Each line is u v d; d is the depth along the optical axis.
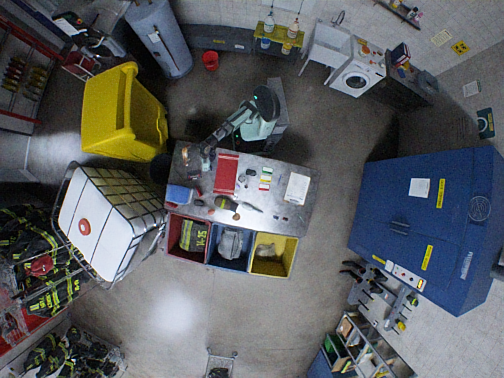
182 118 2.463
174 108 2.447
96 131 1.143
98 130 1.145
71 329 1.934
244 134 1.487
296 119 2.601
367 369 1.791
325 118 2.639
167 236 1.708
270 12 1.695
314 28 1.799
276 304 2.641
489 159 0.689
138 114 1.549
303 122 2.611
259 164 1.671
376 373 1.395
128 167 2.299
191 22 2.105
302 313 2.686
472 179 0.846
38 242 1.033
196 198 1.630
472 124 1.220
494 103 0.875
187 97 2.459
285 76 2.575
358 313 2.686
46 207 1.929
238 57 2.506
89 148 1.165
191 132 2.481
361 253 2.263
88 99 1.116
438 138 1.824
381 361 1.413
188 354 2.530
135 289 2.435
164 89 2.421
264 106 0.871
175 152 1.603
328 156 2.653
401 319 1.731
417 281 1.199
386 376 1.395
